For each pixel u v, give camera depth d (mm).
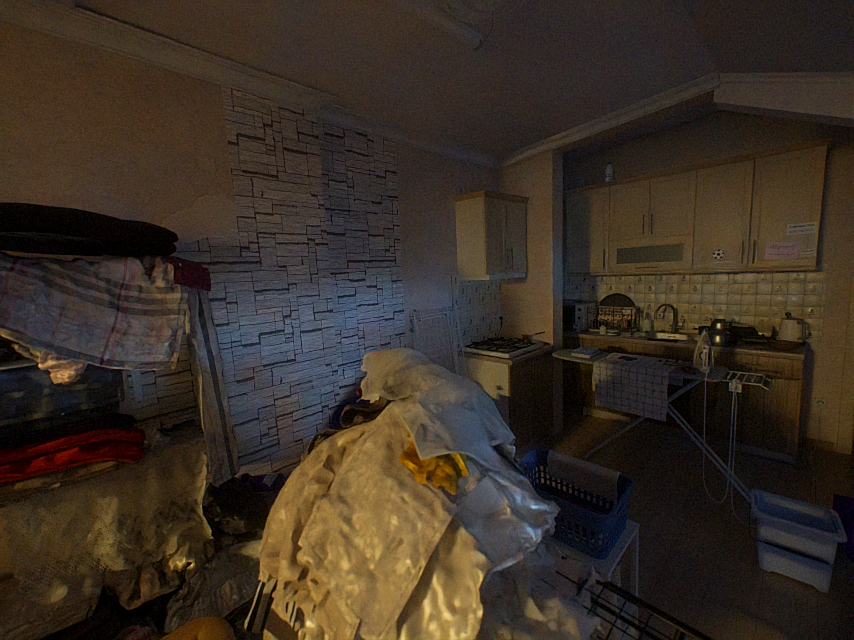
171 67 1749
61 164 1523
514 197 3386
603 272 4073
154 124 1721
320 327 2353
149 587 1465
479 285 3648
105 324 1397
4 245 1189
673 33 1995
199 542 1614
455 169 3317
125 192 1662
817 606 1844
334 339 2428
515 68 2150
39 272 1271
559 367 3698
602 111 2843
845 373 3124
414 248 3025
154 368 1459
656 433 3659
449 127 2840
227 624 967
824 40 1845
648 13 1818
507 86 2336
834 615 1799
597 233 4056
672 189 3536
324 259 2346
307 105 2203
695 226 3445
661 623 1774
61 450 1388
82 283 1363
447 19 1675
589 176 4351
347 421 1080
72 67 1533
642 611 1835
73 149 1544
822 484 2782
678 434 3573
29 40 1453
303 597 825
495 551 797
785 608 1836
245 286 2027
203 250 1879
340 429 1090
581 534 1475
